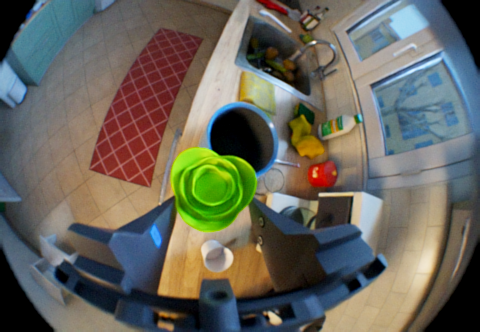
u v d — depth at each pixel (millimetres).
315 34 885
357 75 552
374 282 265
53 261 373
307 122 606
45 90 655
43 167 641
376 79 460
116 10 1098
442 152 180
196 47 1509
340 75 655
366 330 148
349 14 564
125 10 1164
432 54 152
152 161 1162
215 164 124
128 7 1185
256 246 446
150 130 1192
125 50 1159
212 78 489
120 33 1135
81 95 919
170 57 1363
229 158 126
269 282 438
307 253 52
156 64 1290
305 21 864
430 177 219
